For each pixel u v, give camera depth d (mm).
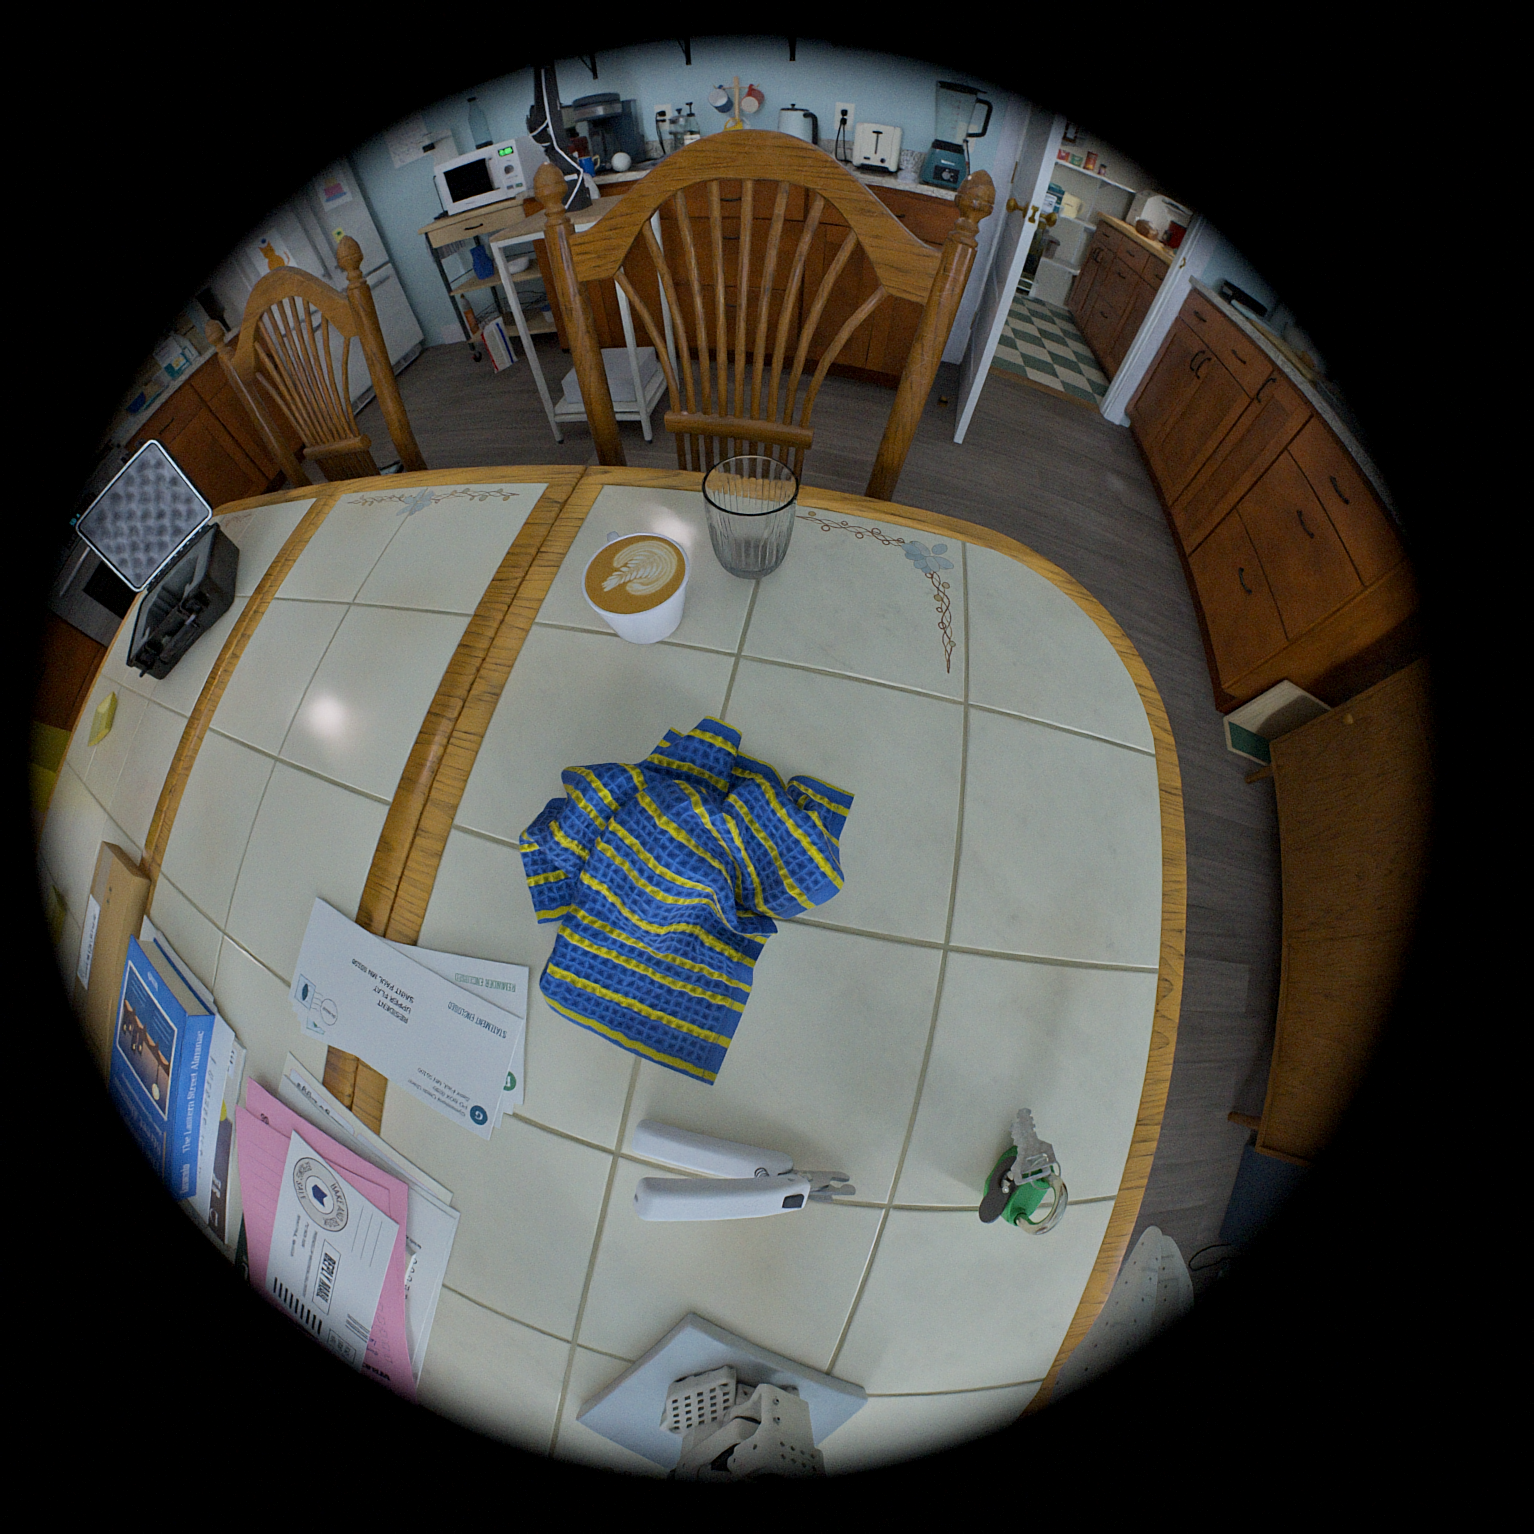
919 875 336
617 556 367
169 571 441
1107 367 1827
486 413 1815
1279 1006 720
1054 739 369
